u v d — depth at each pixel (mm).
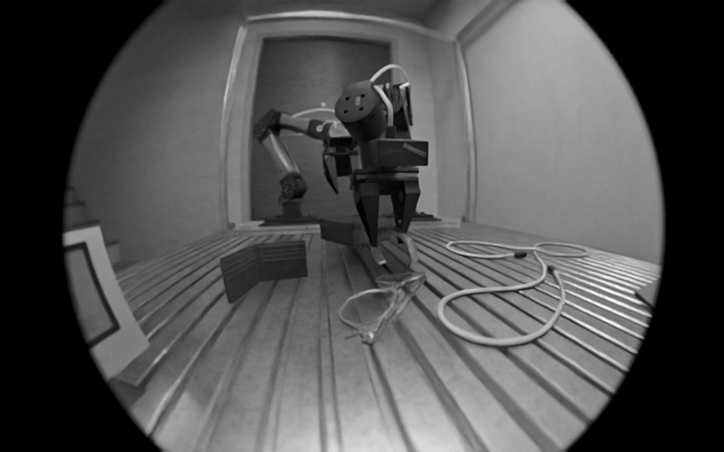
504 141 694
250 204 1101
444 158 1174
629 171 230
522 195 639
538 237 506
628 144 217
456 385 95
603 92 242
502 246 414
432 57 1098
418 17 1061
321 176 1168
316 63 1043
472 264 318
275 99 1036
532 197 592
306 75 1046
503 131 688
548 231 529
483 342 126
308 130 597
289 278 272
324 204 1195
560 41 301
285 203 650
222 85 916
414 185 293
